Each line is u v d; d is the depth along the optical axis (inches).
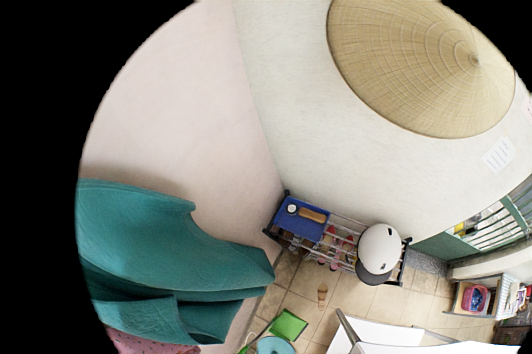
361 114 11.72
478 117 3.75
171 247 6.95
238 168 17.53
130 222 3.50
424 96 4.85
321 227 29.51
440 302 41.92
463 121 4.94
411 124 9.20
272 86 11.55
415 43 2.09
